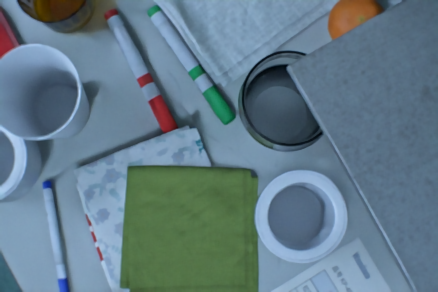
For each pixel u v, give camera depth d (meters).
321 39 0.927
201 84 0.909
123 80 0.925
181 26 0.912
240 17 0.924
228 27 0.923
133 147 0.907
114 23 0.913
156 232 0.900
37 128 0.900
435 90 0.660
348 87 0.660
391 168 0.655
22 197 0.916
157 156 0.906
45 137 0.770
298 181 0.817
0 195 0.816
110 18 0.914
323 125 0.658
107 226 0.905
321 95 0.659
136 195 0.902
